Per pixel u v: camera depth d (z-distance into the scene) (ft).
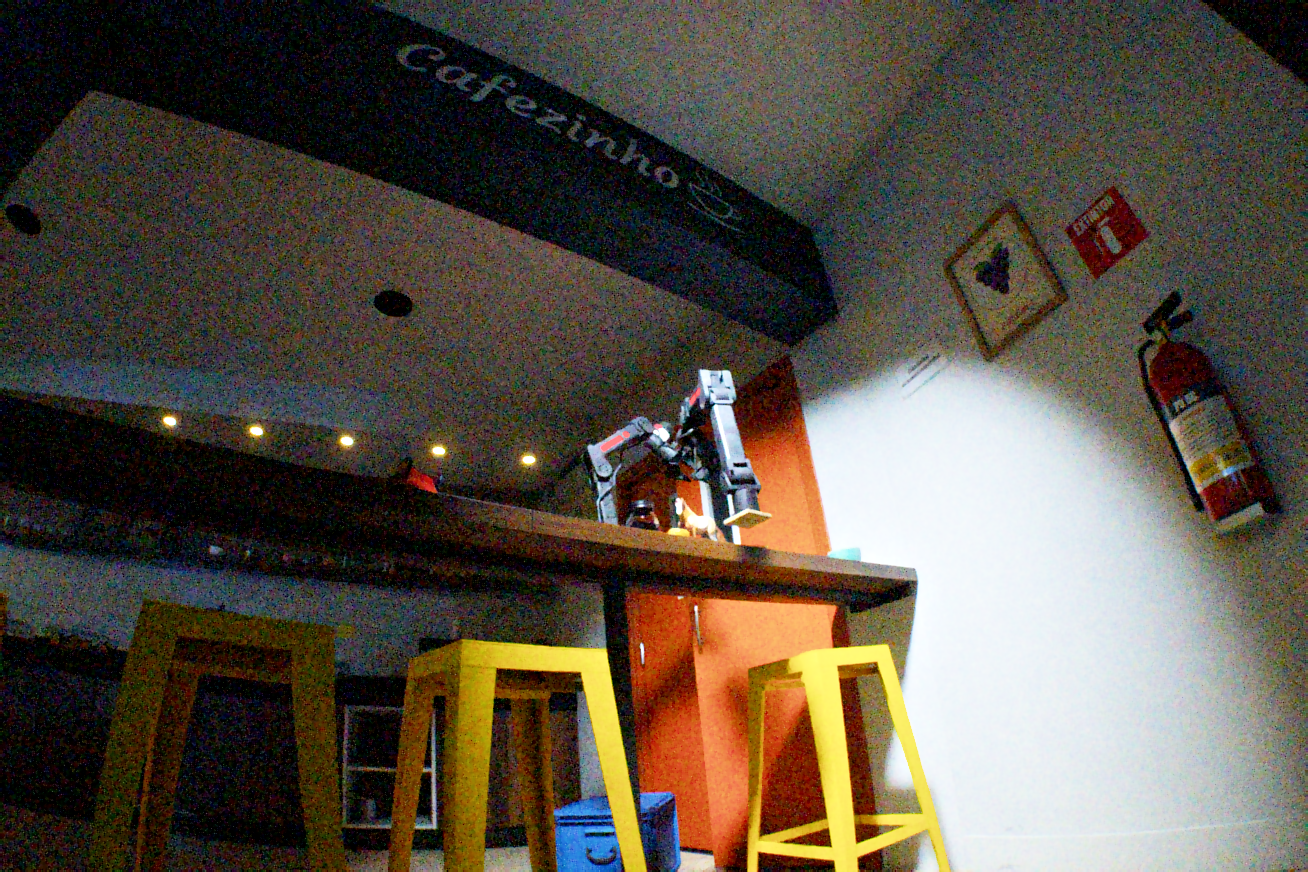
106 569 9.845
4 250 6.736
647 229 6.625
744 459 4.600
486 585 12.628
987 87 5.628
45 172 5.854
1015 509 5.168
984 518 5.517
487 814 9.159
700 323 11.006
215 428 10.815
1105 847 3.519
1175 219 3.696
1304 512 2.681
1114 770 3.691
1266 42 5.172
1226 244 3.286
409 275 9.171
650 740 9.738
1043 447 4.935
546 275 9.550
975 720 5.178
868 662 5.338
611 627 4.366
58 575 9.280
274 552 11.637
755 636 7.835
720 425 4.823
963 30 5.912
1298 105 2.577
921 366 6.579
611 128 6.811
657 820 6.566
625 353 11.657
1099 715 3.954
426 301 9.771
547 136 5.935
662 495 11.113
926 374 6.492
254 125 4.697
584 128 6.447
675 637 9.858
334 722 2.436
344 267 8.797
